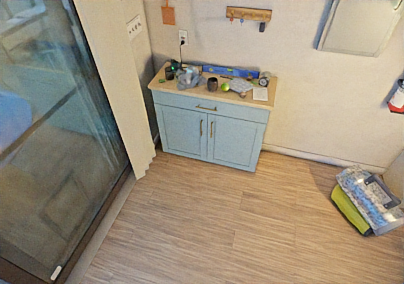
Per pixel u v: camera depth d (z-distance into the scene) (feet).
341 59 5.452
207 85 5.658
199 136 6.826
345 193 6.366
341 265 5.669
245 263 5.724
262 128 5.915
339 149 7.234
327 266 5.658
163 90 5.925
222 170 7.588
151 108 7.502
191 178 7.397
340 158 7.464
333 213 6.559
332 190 7.047
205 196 6.964
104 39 4.363
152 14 6.004
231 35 5.796
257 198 6.899
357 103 6.066
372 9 4.511
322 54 5.495
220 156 7.172
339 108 6.304
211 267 5.673
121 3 5.060
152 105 7.530
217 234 6.205
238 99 5.536
